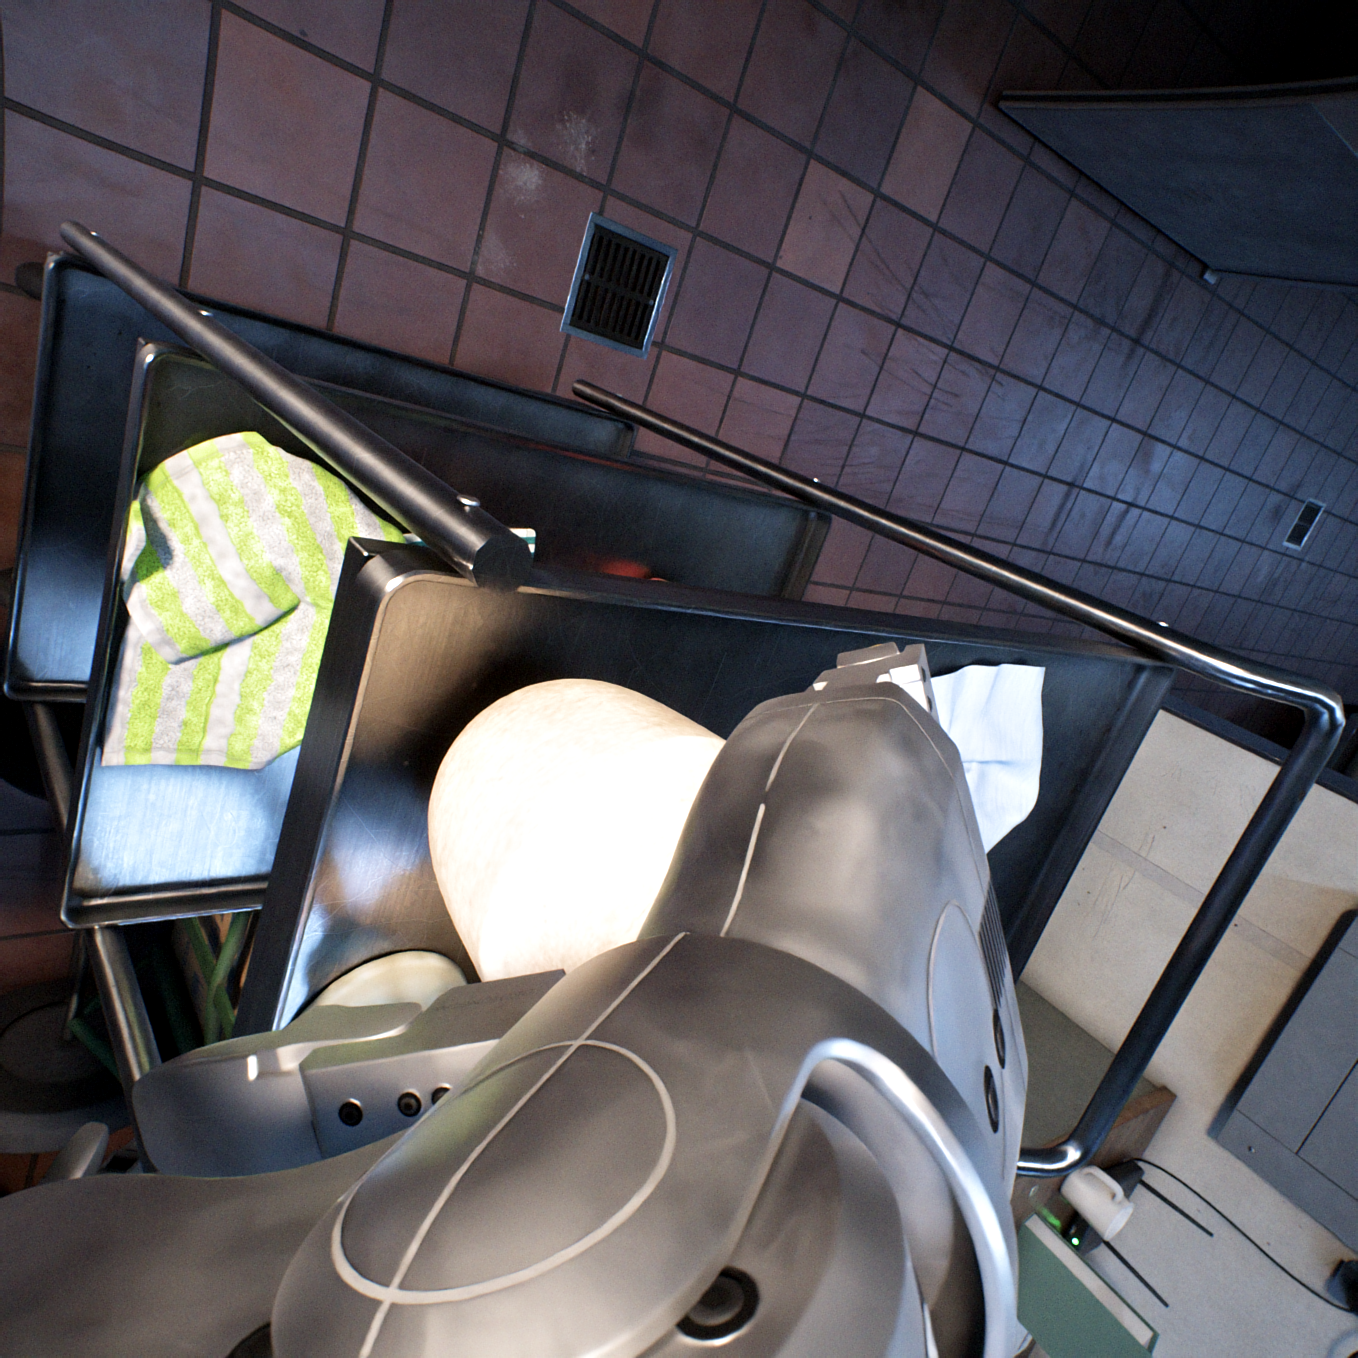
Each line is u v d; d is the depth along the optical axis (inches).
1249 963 76.61
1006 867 28.89
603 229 50.99
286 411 17.32
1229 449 100.09
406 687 14.21
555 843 11.32
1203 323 87.20
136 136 38.55
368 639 12.57
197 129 39.50
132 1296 3.10
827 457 67.66
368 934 15.87
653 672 16.99
